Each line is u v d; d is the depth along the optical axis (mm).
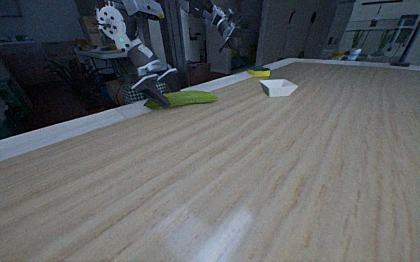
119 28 315
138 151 252
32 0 3450
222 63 4132
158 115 365
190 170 211
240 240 138
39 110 2428
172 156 238
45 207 175
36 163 238
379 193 172
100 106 1994
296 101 403
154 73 371
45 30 3735
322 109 356
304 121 313
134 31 345
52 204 178
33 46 3303
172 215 160
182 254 132
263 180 192
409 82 493
